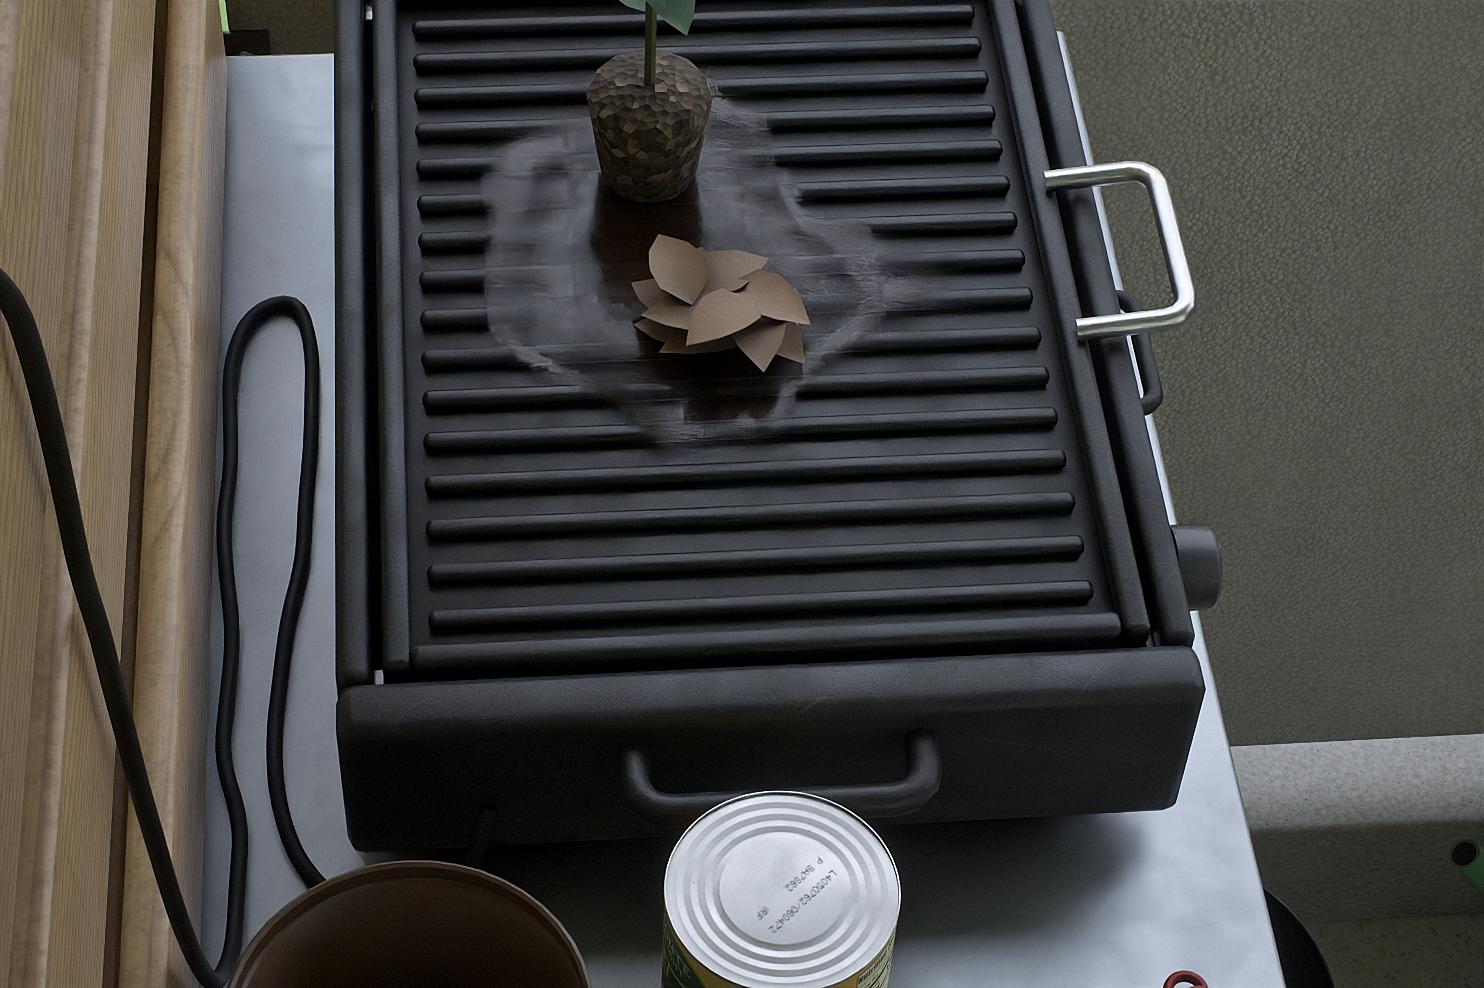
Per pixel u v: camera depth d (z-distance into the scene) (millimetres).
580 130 1211
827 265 1166
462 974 1004
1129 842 1101
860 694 1030
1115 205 1575
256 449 1205
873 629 1046
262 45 1434
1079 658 1044
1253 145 1550
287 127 1324
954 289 1167
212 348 1202
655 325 1138
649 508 1091
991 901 1082
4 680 656
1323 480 1768
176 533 1065
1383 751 2041
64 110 794
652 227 1174
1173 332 1656
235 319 1250
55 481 718
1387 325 1667
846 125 1221
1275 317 1654
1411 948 2082
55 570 777
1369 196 1587
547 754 1030
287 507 1187
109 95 896
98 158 875
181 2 1244
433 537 1075
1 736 649
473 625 1050
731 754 1039
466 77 1234
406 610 1044
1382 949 2081
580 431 1106
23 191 715
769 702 1027
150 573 1053
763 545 1082
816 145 1209
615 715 1022
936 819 1082
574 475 1093
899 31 1262
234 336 1236
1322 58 1507
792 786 1058
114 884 1101
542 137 1213
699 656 1039
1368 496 1784
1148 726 1049
